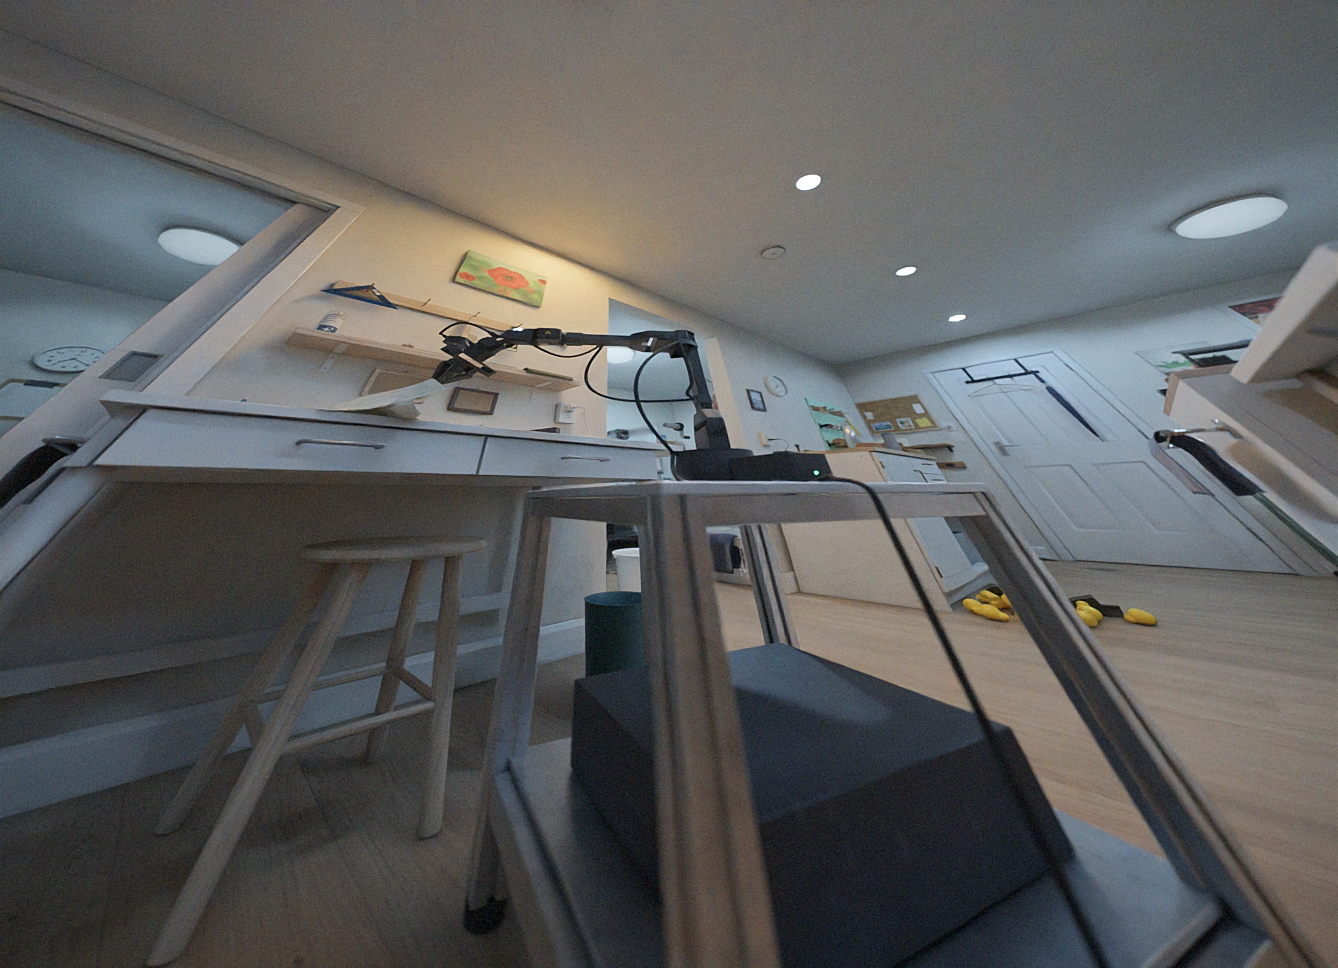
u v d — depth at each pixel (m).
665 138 1.519
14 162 1.592
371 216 1.563
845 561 1.672
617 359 3.581
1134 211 1.944
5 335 2.154
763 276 2.479
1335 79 1.330
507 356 1.551
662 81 1.311
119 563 0.712
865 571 1.609
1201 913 0.285
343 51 1.213
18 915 0.401
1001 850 0.315
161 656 0.643
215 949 0.368
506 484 1.095
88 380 0.854
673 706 0.252
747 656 0.564
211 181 1.346
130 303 2.562
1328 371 0.389
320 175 1.532
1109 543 2.373
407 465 0.628
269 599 0.795
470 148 1.553
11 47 1.131
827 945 0.249
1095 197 1.848
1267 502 2.042
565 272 2.157
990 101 1.391
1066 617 0.411
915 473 2.002
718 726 0.247
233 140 1.391
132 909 0.406
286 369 1.060
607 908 0.292
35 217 1.897
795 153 1.592
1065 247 2.222
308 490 0.935
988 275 2.497
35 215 1.884
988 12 1.134
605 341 0.827
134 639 0.675
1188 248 2.244
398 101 1.367
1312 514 0.502
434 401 1.257
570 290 2.083
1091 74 1.305
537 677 0.923
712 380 2.634
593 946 0.268
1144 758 0.339
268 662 0.614
